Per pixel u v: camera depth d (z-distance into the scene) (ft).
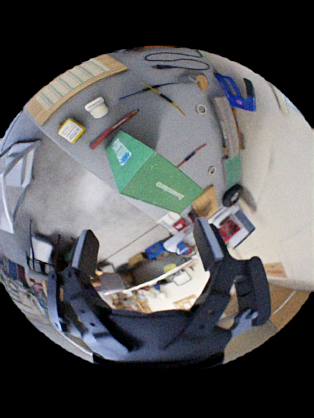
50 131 0.412
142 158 0.432
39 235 3.309
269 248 2.654
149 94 0.574
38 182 2.153
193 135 1.084
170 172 0.502
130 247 7.467
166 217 1.998
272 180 1.429
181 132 1.012
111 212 4.704
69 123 0.438
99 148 0.818
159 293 8.308
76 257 0.208
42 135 1.249
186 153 1.245
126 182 0.456
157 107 0.716
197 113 0.864
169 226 2.273
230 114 0.831
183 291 8.135
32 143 0.978
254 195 2.396
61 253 4.883
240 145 1.389
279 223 1.739
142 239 7.338
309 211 0.542
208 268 0.229
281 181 1.171
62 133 0.464
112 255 7.349
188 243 3.633
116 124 0.703
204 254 0.246
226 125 0.961
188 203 0.733
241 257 7.416
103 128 0.696
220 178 1.886
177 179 0.549
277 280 2.164
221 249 0.224
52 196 2.832
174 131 0.980
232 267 0.167
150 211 1.720
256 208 2.620
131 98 0.562
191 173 1.516
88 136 0.683
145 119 0.784
